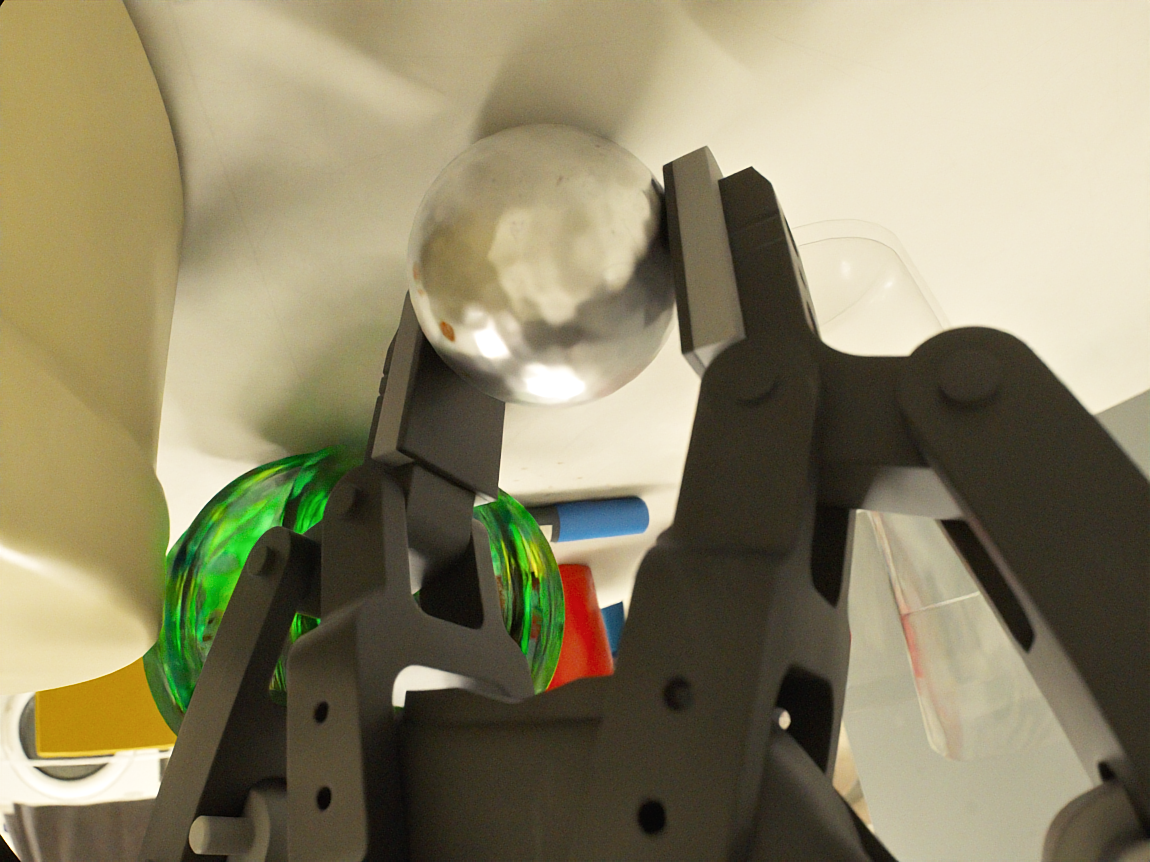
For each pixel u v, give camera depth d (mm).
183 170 88
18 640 59
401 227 110
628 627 51
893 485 59
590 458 236
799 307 69
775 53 92
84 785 1963
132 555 57
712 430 61
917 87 102
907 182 125
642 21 83
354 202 102
